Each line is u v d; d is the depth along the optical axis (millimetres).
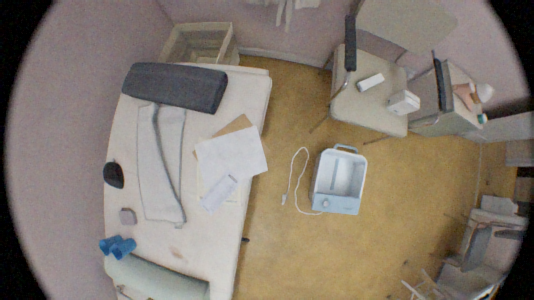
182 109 507
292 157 1146
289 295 1105
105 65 483
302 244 1123
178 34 844
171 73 444
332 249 1120
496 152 1136
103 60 462
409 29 451
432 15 333
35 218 220
